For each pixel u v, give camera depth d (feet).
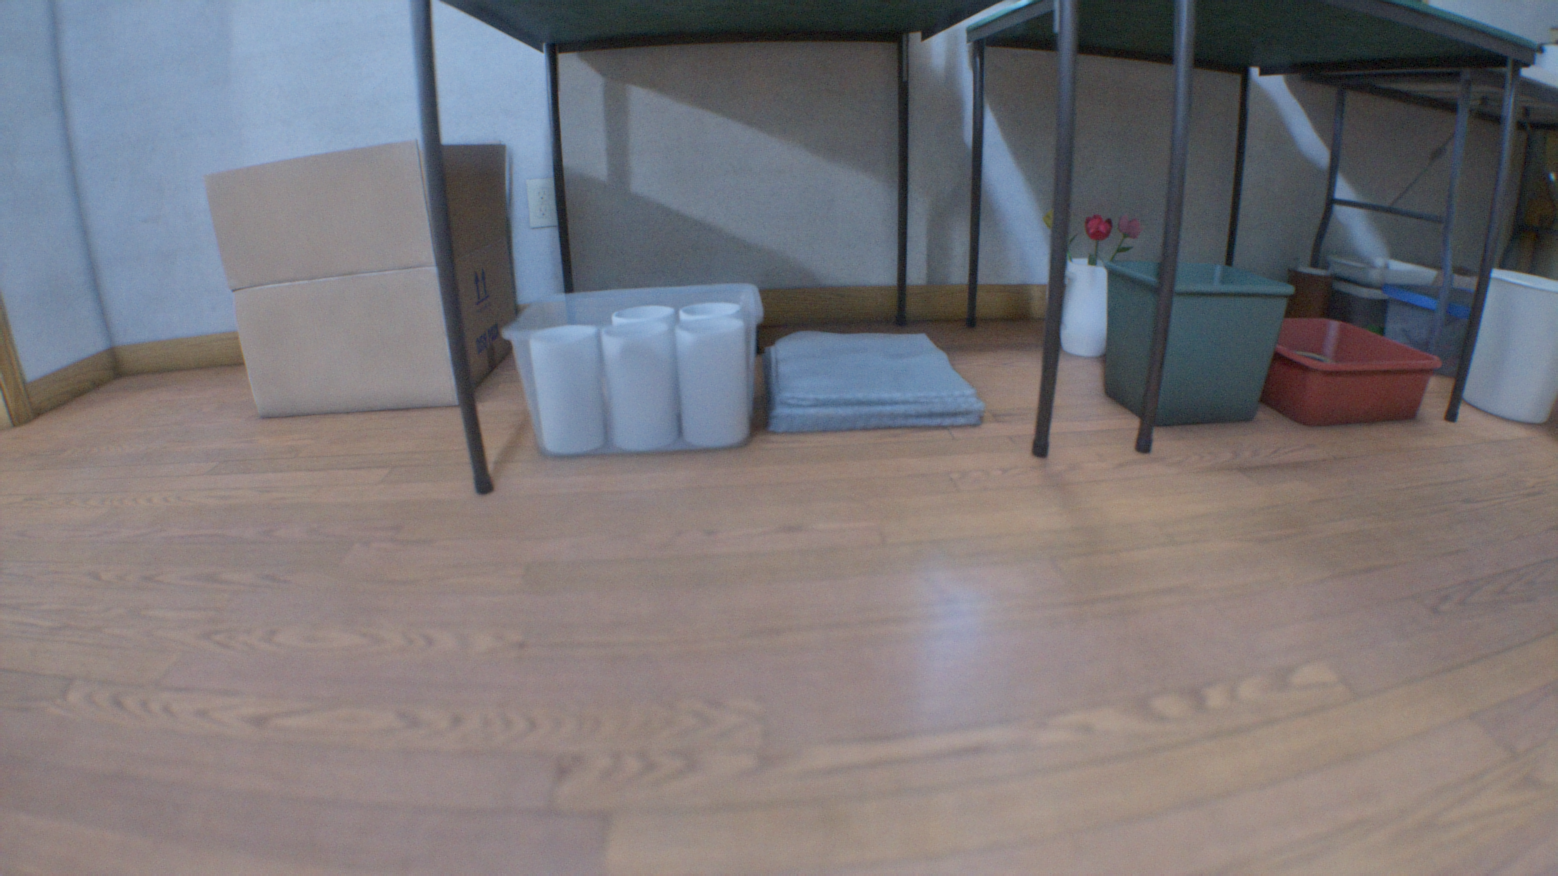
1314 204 5.659
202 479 3.191
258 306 3.788
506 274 5.171
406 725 1.726
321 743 1.632
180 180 4.804
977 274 5.432
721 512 2.862
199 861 1.228
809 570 2.457
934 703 1.822
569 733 1.737
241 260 3.659
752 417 3.837
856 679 1.929
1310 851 1.230
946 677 1.917
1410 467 2.959
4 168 3.848
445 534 2.705
